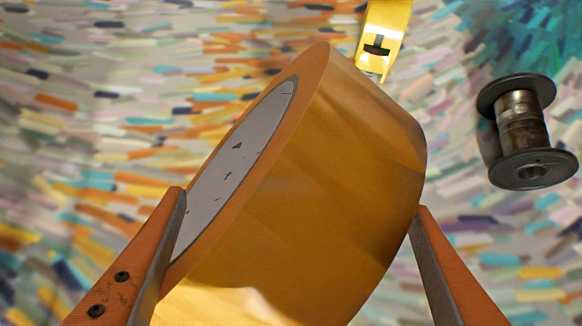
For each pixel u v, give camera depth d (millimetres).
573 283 251
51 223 246
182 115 290
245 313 97
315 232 95
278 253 93
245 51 324
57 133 276
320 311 98
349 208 98
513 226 267
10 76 296
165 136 281
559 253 260
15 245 238
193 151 277
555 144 302
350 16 352
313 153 96
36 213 248
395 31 280
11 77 295
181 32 329
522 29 360
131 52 315
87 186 259
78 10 332
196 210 174
